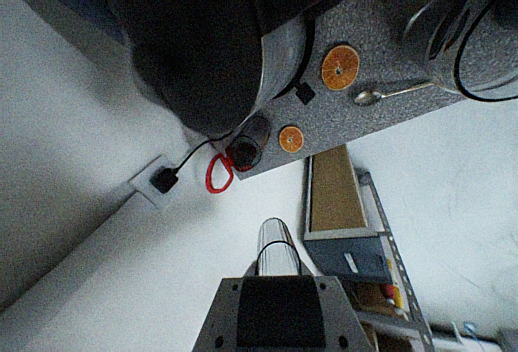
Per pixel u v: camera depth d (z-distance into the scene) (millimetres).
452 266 1728
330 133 334
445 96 247
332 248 741
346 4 222
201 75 105
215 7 83
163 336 276
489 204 1228
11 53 215
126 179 287
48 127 226
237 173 491
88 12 194
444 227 1467
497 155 1031
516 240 1336
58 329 194
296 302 117
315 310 113
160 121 367
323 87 289
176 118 404
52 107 234
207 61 99
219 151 459
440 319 2464
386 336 802
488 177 1121
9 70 211
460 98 244
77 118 253
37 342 181
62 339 195
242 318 113
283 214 764
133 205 271
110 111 292
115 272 246
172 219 336
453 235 1490
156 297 281
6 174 191
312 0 86
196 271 351
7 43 215
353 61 252
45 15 252
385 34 227
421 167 1214
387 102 274
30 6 241
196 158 425
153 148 339
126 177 288
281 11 91
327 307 132
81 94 264
